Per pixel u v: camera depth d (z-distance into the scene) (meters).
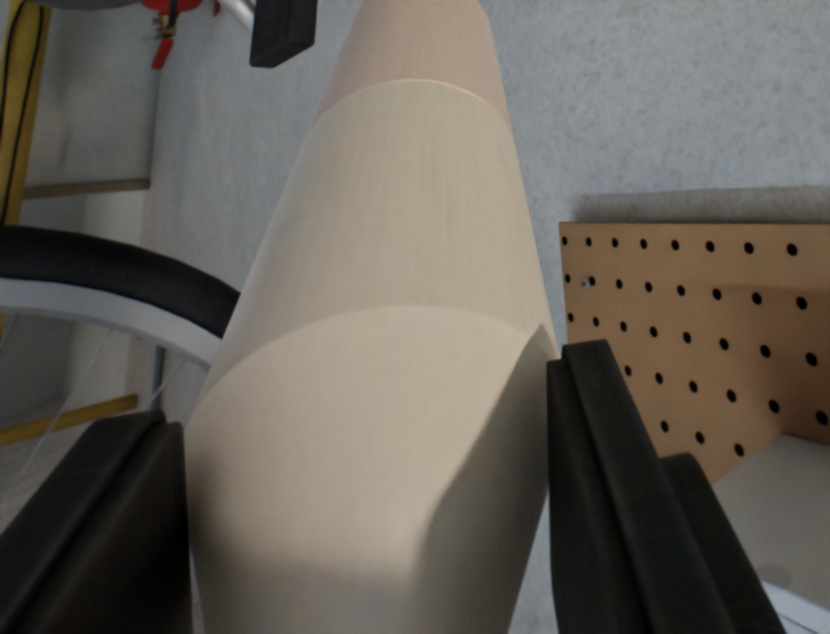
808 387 0.285
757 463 0.265
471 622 0.052
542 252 0.471
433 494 0.056
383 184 0.086
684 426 0.332
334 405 0.059
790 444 0.279
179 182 1.530
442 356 0.064
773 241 0.306
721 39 0.372
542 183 0.481
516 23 0.533
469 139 0.104
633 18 0.429
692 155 0.378
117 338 1.970
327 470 0.055
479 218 0.085
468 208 0.086
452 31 0.149
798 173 0.325
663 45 0.406
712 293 0.329
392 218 0.079
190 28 1.666
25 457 2.409
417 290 0.068
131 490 0.050
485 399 0.063
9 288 0.387
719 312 0.324
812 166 0.320
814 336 0.286
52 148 1.726
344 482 0.054
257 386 0.061
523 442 0.065
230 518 0.055
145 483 0.052
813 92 0.325
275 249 0.080
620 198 0.418
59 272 0.402
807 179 0.321
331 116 0.111
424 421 0.059
